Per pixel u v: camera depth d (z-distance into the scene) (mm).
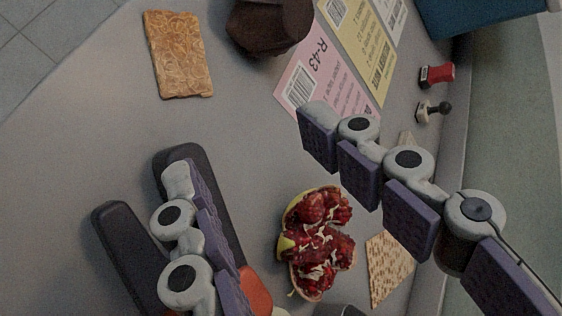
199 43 264
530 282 57
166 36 243
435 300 523
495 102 725
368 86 486
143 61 234
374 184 96
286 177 340
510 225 541
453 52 891
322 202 300
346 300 408
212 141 274
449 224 73
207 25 278
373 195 99
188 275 76
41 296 175
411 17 662
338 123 112
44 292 176
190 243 86
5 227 165
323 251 314
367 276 451
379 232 484
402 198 81
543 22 762
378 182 96
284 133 342
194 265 79
